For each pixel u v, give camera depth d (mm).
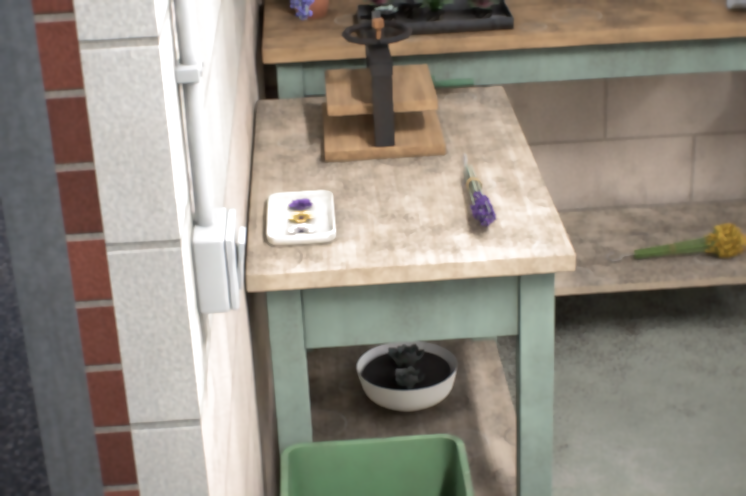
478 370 3240
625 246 3800
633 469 3235
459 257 2390
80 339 1460
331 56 3276
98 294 1440
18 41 1326
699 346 3738
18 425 3534
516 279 2443
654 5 3456
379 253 2419
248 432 2266
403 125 2921
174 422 1507
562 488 3181
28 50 1330
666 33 3294
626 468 3240
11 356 3864
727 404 3469
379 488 2510
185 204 1489
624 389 3558
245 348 2326
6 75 1339
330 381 3225
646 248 3717
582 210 4064
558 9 3459
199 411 1503
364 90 2880
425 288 2441
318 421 3071
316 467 2487
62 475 1528
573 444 3341
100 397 1490
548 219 2516
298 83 3331
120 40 1331
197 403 1499
